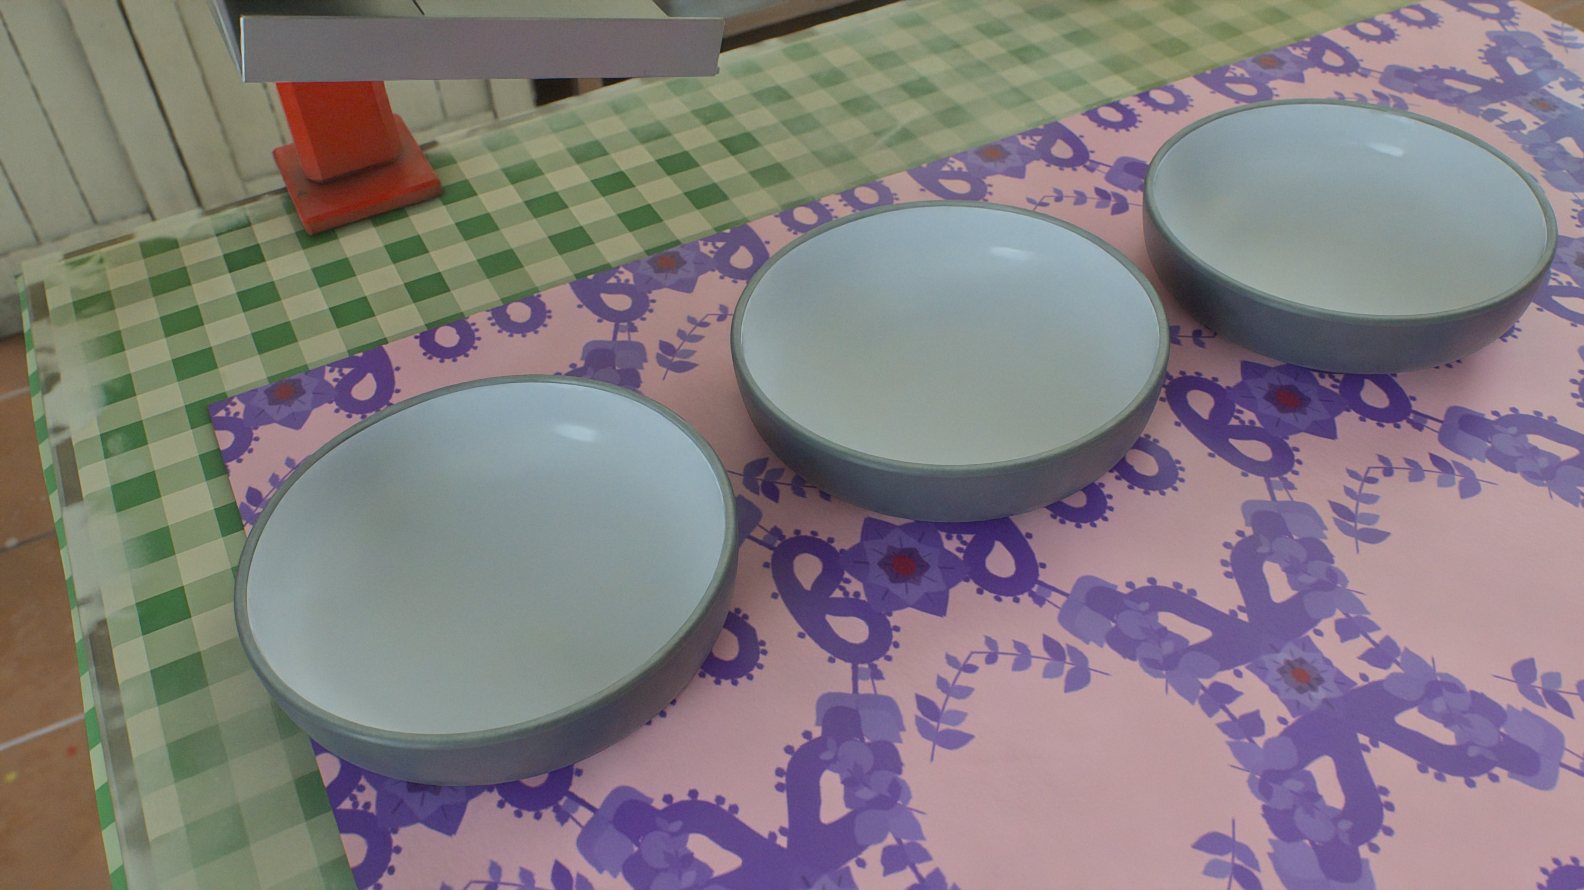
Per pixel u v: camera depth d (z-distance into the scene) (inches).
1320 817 17.00
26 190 69.58
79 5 65.40
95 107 68.79
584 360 24.08
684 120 29.84
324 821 17.73
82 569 21.15
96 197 71.46
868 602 19.85
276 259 26.88
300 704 16.89
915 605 19.77
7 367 73.70
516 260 26.43
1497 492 20.76
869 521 20.99
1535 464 21.14
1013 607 19.65
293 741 18.66
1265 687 18.44
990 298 24.15
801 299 23.75
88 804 53.55
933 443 21.70
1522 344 23.17
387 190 27.72
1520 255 23.57
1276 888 16.35
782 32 96.35
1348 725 17.94
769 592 20.08
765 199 27.49
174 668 19.67
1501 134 27.84
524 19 18.59
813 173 28.08
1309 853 16.66
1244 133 26.10
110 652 20.00
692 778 17.88
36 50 65.93
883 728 18.29
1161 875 16.56
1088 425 21.74
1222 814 17.11
